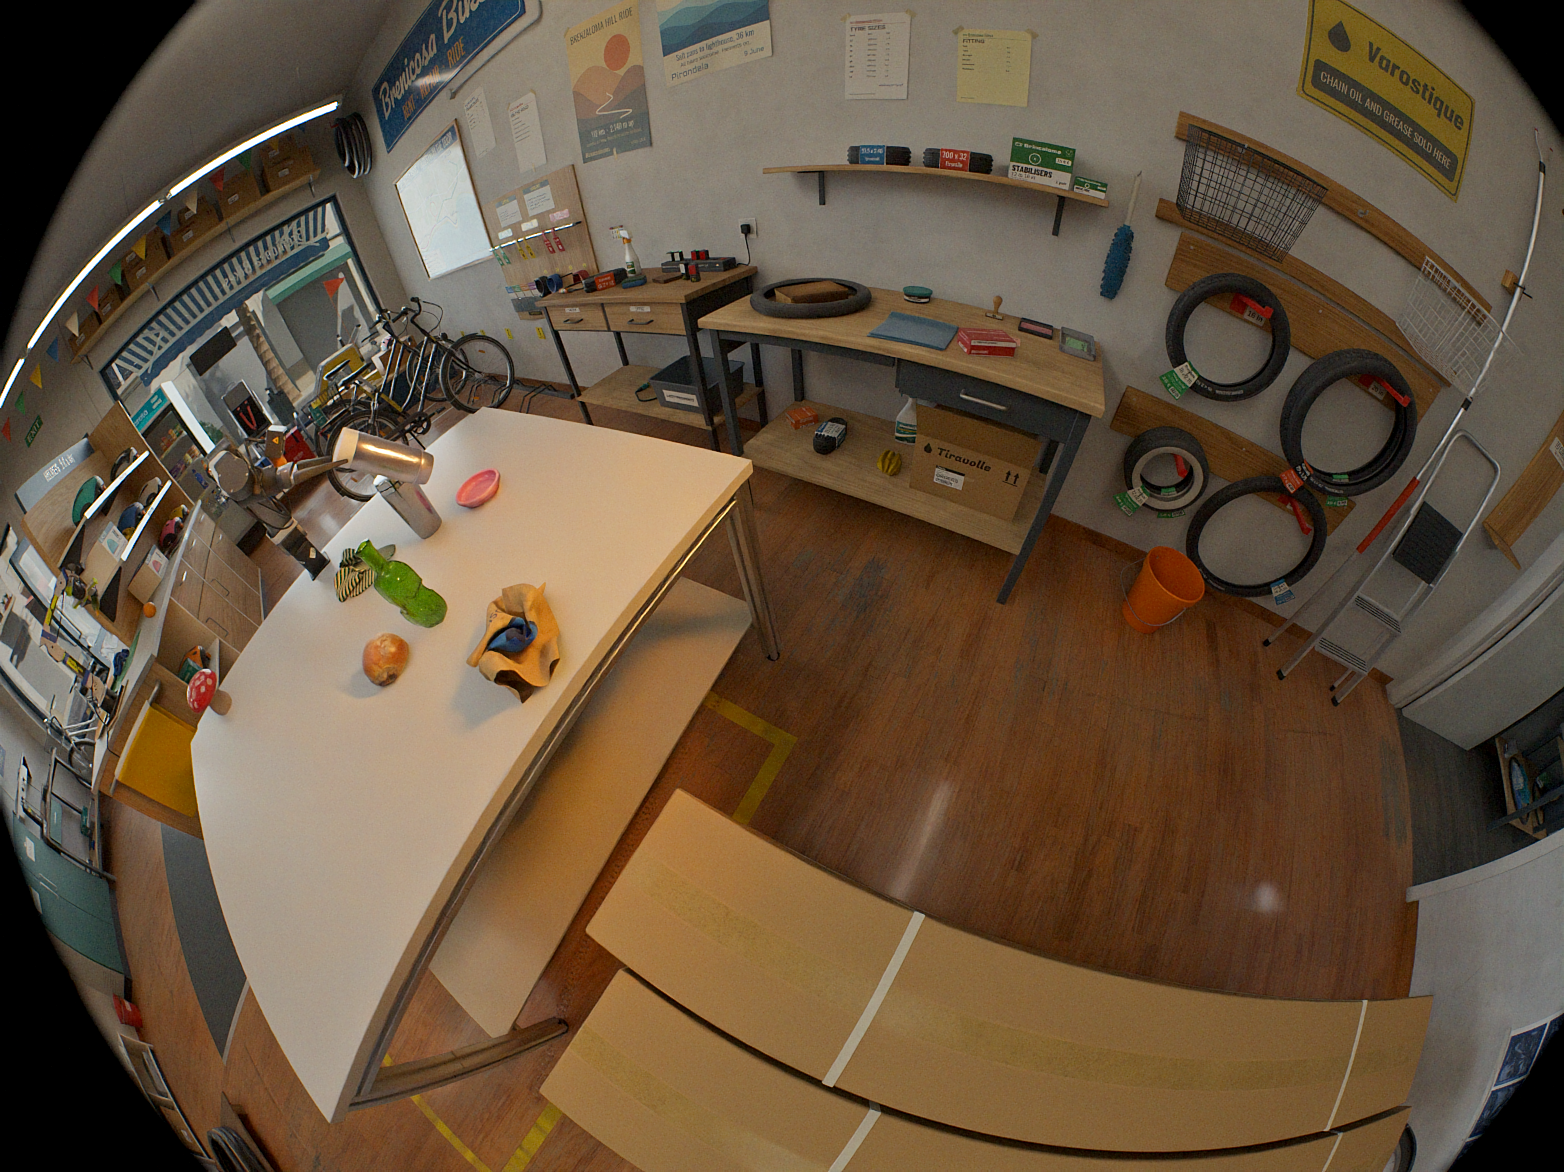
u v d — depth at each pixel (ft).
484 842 1.420
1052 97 2.129
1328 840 2.618
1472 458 1.408
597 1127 0.633
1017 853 3.298
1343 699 3.684
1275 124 1.199
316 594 2.082
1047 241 3.249
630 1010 0.958
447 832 1.263
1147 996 0.885
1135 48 1.400
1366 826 2.518
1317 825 2.779
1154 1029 0.793
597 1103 0.701
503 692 1.701
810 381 6.054
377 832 1.187
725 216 4.475
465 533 2.396
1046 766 3.794
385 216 6.543
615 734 3.322
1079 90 1.964
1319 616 3.999
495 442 3.119
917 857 3.354
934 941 1.142
